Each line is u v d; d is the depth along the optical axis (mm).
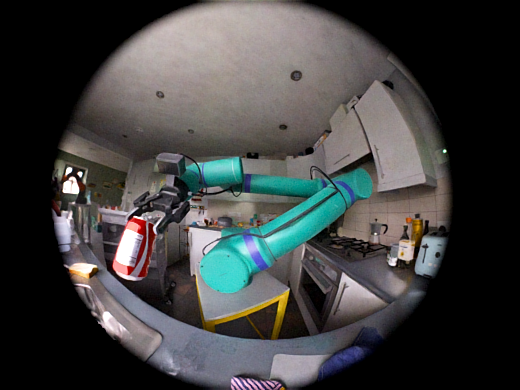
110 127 819
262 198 1778
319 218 308
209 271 264
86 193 1461
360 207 870
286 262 1353
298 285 994
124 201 1666
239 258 275
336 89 613
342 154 829
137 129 1061
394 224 459
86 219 1411
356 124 587
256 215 1973
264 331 590
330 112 906
